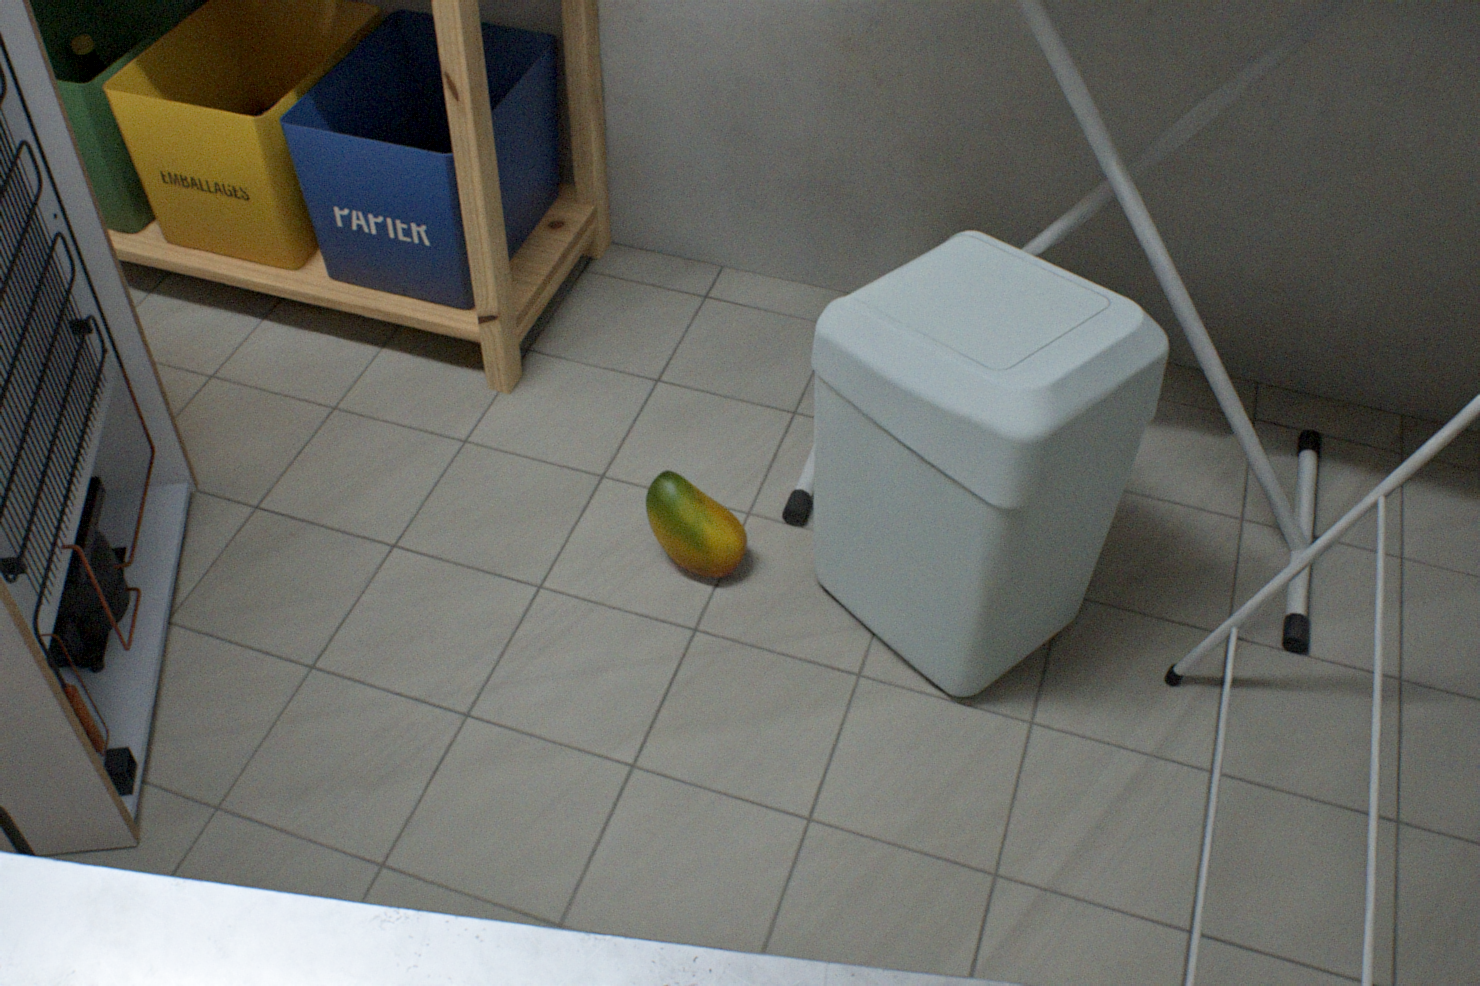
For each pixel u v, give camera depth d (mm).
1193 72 1734
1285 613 1711
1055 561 1506
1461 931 1415
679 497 1686
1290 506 1838
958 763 1562
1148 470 1884
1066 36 1758
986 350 1345
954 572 1466
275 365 2032
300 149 1839
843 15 1842
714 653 1669
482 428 1939
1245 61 1702
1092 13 1727
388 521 1817
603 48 2000
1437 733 1587
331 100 1926
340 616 1707
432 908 1438
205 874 1463
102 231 1552
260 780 1544
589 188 2118
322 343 2067
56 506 1401
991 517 1373
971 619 1493
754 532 1805
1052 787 1540
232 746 1575
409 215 1859
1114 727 1595
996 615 1488
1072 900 1445
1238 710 1611
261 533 1802
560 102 2089
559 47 2023
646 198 2158
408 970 584
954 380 1334
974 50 1813
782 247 2135
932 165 1951
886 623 1627
